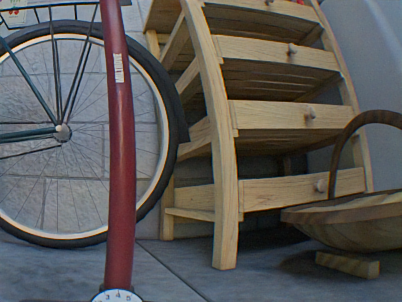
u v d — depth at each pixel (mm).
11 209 926
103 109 954
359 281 101
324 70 373
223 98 443
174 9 810
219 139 425
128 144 274
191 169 799
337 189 287
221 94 447
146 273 404
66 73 1041
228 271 333
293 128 374
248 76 523
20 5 1215
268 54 436
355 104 304
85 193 878
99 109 958
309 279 177
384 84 212
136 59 658
